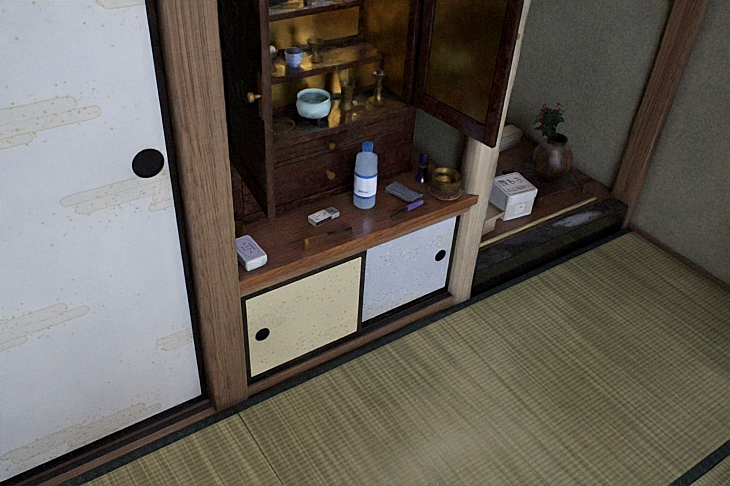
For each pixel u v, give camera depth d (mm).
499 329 2406
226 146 1558
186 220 1666
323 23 2129
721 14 2331
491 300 2523
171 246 1699
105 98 1399
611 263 2734
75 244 1544
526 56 3124
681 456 2027
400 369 2235
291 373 2173
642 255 2786
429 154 2381
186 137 1486
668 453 2033
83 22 1295
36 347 1637
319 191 2116
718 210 2566
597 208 2830
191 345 1928
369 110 2103
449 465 1960
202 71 1423
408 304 2394
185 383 1999
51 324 1625
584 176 2905
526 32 3079
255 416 2058
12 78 1278
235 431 2012
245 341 1979
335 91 2133
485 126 1942
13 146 1348
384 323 2343
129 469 1895
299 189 2064
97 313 1683
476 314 2459
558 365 2286
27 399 1706
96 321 1695
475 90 1918
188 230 1680
